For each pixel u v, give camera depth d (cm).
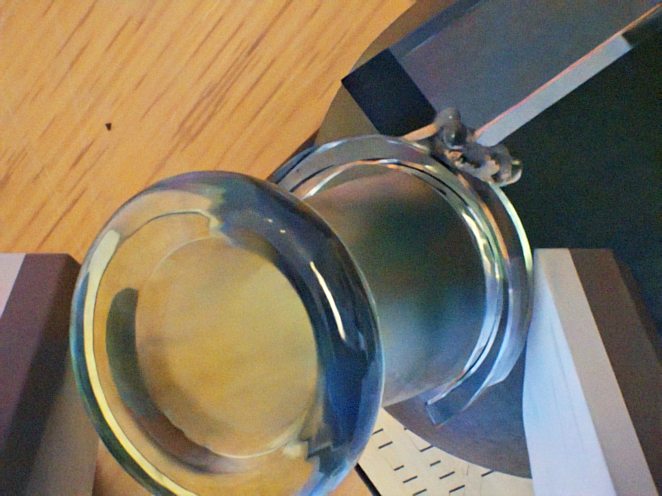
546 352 14.5
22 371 12.9
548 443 14.4
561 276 14.5
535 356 15.2
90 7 27.9
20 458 11.9
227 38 26.6
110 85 27.9
